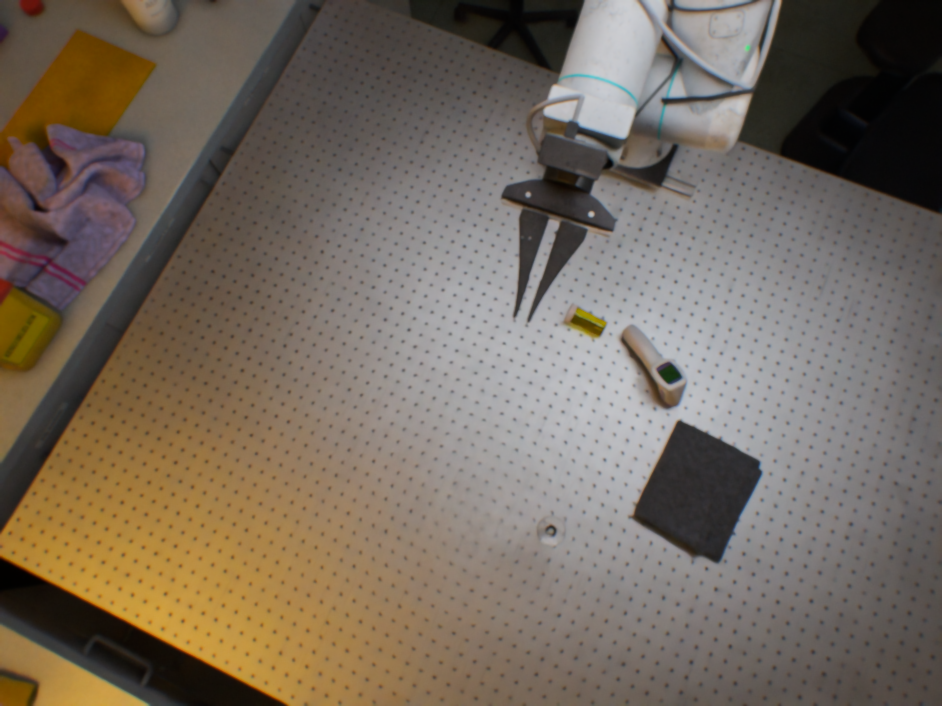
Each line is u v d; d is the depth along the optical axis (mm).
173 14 1440
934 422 1210
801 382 1232
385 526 1179
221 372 1256
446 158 1363
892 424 1210
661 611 1136
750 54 766
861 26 1791
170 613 1154
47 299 1295
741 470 1182
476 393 1237
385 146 1372
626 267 1296
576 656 1127
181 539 1179
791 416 1216
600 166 679
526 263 783
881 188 2182
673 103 813
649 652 1120
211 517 1188
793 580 1145
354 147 1373
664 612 1135
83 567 1170
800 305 1270
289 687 1116
